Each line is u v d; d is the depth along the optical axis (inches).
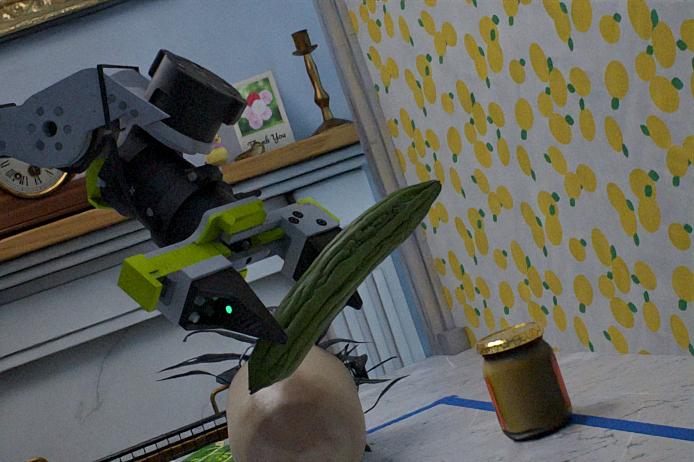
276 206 94.42
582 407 51.94
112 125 36.24
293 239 34.75
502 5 59.77
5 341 87.92
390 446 57.37
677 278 53.29
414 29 70.12
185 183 33.89
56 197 87.15
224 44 97.21
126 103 34.15
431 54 69.10
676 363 53.92
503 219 67.43
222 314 31.93
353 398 51.31
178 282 31.36
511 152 63.95
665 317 55.22
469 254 73.27
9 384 90.08
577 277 61.70
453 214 73.54
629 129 52.99
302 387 50.07
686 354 54.59
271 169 89.37
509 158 64.38
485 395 61.46
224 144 96.65
